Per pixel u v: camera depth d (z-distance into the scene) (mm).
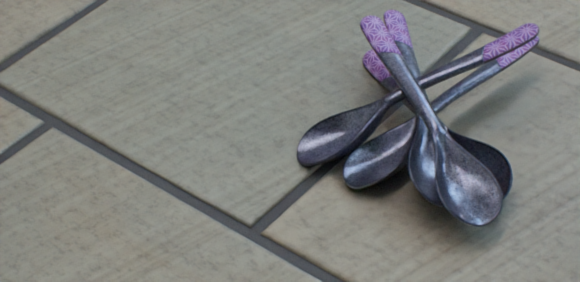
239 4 715
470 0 705
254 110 641
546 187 585
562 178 589
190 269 557
